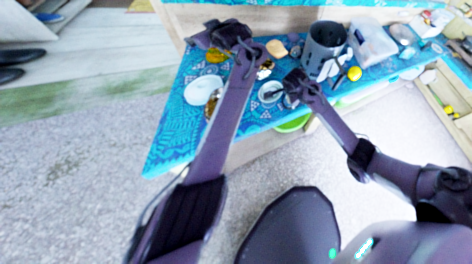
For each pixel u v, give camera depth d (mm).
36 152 760
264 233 707
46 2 1174
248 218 853
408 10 1513
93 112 915
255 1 654
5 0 869
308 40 665
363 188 1131
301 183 1029
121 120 933
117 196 757
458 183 284
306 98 481
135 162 846
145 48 1248
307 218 786
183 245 216
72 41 1110
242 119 568
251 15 746
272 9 777
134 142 893
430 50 1487
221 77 643
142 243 201
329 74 760
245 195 906
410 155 1427
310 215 797
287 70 776
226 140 296
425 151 1510
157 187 816
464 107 1722
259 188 945
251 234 693
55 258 616
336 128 474
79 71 1015
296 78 502
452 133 1757
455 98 1800
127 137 896
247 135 566
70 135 830
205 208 241
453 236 194
